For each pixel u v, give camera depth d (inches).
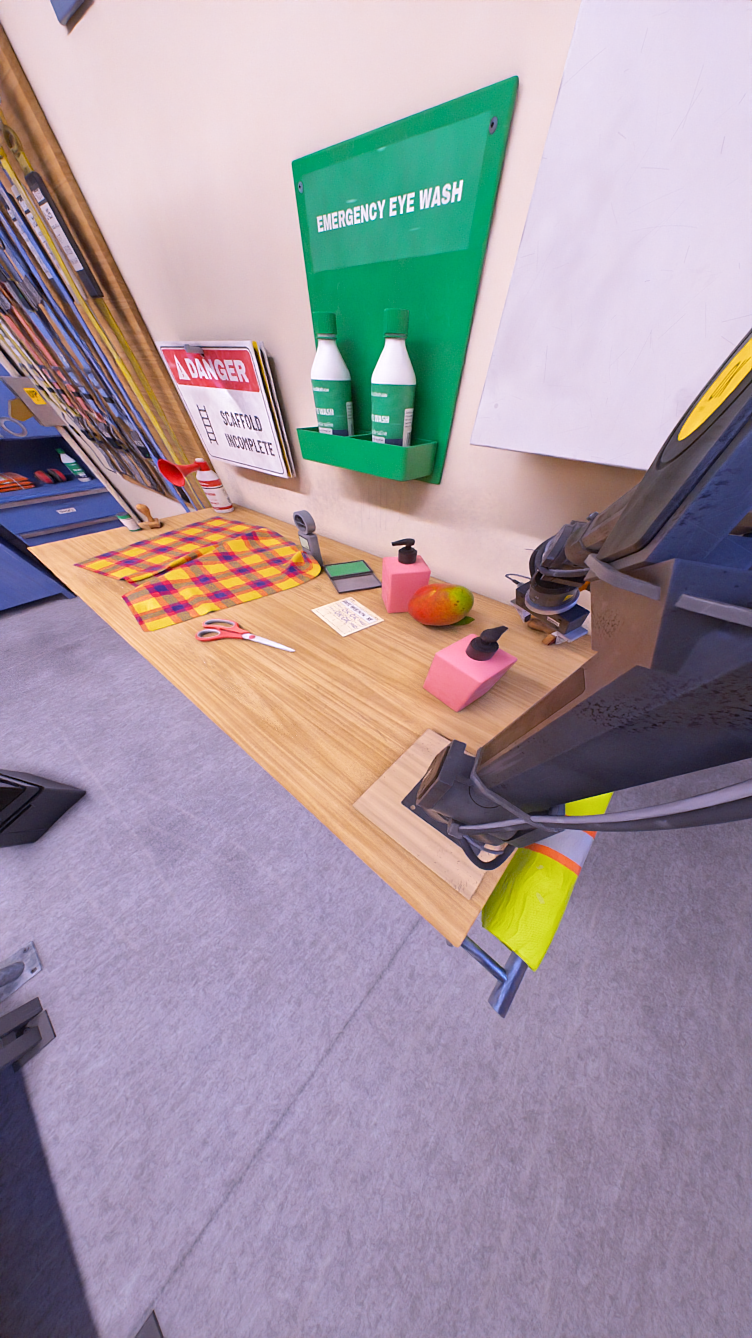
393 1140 24.09
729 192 6.34
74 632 67.19
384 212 12.74
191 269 20.08
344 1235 21.42
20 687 55.77
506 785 5.83
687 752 3.19
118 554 29.33
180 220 18.20
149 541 31.54
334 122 11.95
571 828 5.10
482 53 9.26
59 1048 26.88
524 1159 23.65
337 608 23.79
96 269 24.27
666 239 7.11
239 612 23.21
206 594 24.68
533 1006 29.35
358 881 36.11
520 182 10.48
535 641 21.61
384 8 9.66
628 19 5.76
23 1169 22.86
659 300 7.75
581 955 32.00
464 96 9.81
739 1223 22.07
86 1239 21.10
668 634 2.50
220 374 23.02
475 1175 23.13
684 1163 23.70
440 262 12.85
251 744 15.25
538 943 10.71
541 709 4.81
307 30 10.79
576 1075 26.54
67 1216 21.65
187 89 13.79
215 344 21.25
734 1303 20.16
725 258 6.86
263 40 11.53
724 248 6.79
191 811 41.23
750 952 32.50
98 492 69.09
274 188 14.52
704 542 2.33
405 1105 25.25
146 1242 21.08
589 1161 23.66
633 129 6.44
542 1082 26.23
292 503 33.01
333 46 10.72
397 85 10.53
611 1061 27.12
